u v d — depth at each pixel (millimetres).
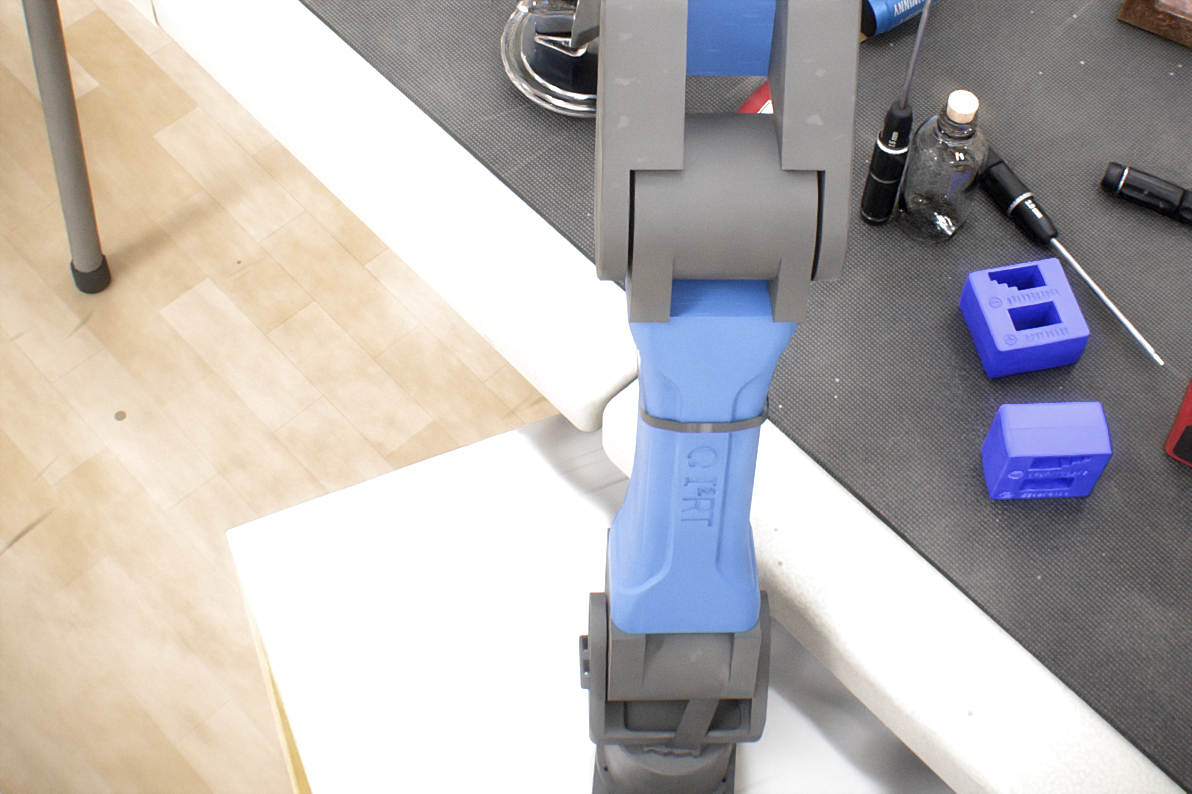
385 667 990
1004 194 1054
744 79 1109
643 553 814
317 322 1865
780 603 938
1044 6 1156
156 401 1803
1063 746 885
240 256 1905
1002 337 979
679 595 828
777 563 932
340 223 1936
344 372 1833
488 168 1062
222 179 1960
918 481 959
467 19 1124
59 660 1647
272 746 1614
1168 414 991
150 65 2044
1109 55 1136
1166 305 1031
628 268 725
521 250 1033
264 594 1010
